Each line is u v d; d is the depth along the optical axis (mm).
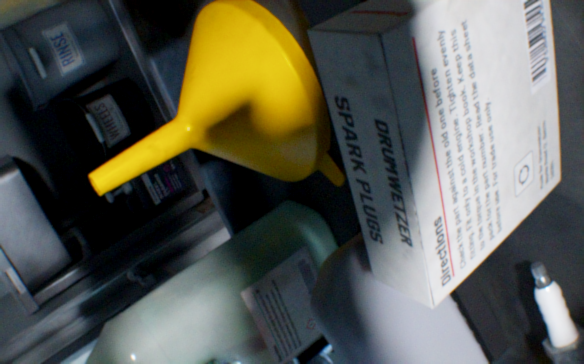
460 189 175
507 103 180
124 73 1887
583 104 194
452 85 159
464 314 310
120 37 1723
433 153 162
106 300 1512
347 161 179
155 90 1755
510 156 190
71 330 1424
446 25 151
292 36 326
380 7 156
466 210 181
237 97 337
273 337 403
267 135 347
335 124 173
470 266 192
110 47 1763
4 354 1376
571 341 242
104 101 1771
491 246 198
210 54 345
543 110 198
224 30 340
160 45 443
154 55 442
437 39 150
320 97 334
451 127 164
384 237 185
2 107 1941
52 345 1386
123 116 1789
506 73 175
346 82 157
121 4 426
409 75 148
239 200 502
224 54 338
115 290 1536
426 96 154
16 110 1971
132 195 1843
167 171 1854
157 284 1480
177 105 458
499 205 194
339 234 414
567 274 245
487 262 290
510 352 314
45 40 1616
